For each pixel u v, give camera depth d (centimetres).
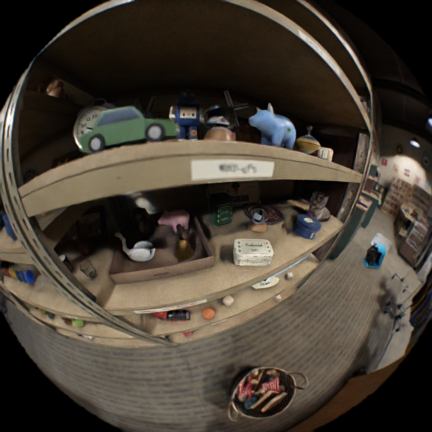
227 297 53.0
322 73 14.2
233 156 13.4
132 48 9.1
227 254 39.1
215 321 45.0
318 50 6.7
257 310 80.0
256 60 18.1
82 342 31.1
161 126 11.5
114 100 28.4
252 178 15.7
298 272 67.3
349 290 85.2
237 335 72.3
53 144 23.1
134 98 34.1
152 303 22.9
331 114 36.5
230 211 52.3
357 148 42.5
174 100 41.0
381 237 112.3
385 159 243.6
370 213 176.5
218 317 46.8
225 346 64.2
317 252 83.8
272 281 60.6
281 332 69.6
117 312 20.0
